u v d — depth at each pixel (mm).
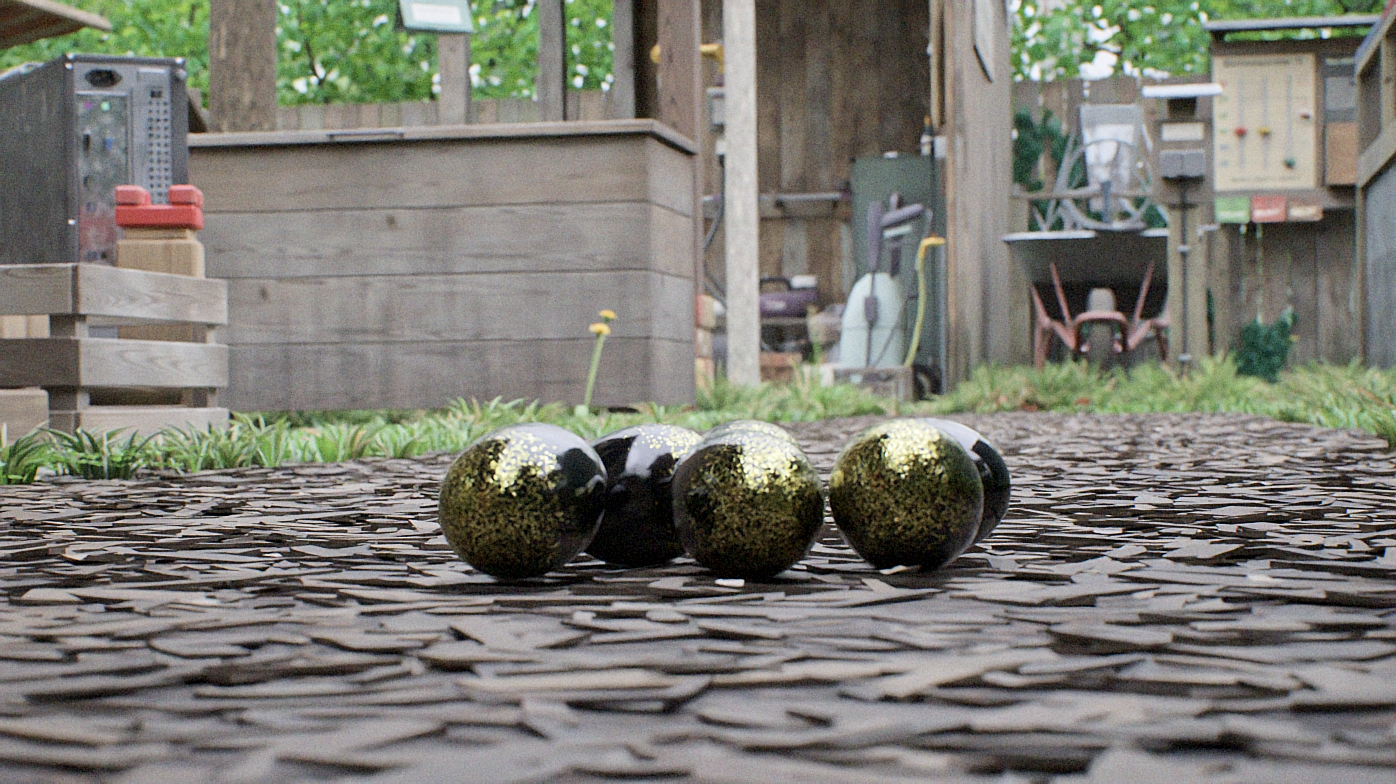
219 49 6555
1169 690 476
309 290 5341
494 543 779
